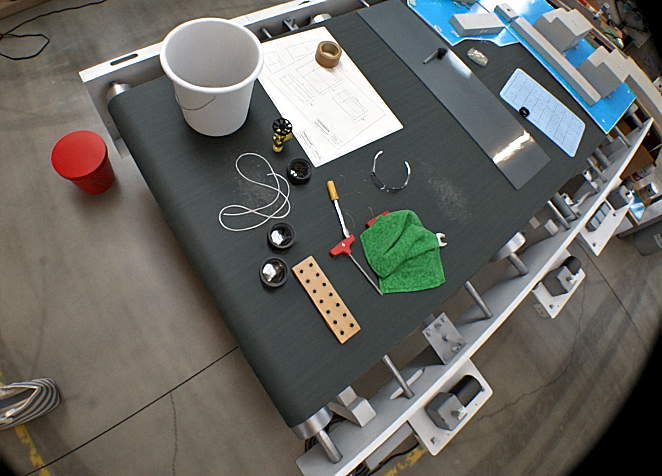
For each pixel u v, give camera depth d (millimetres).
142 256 1785
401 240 1051
